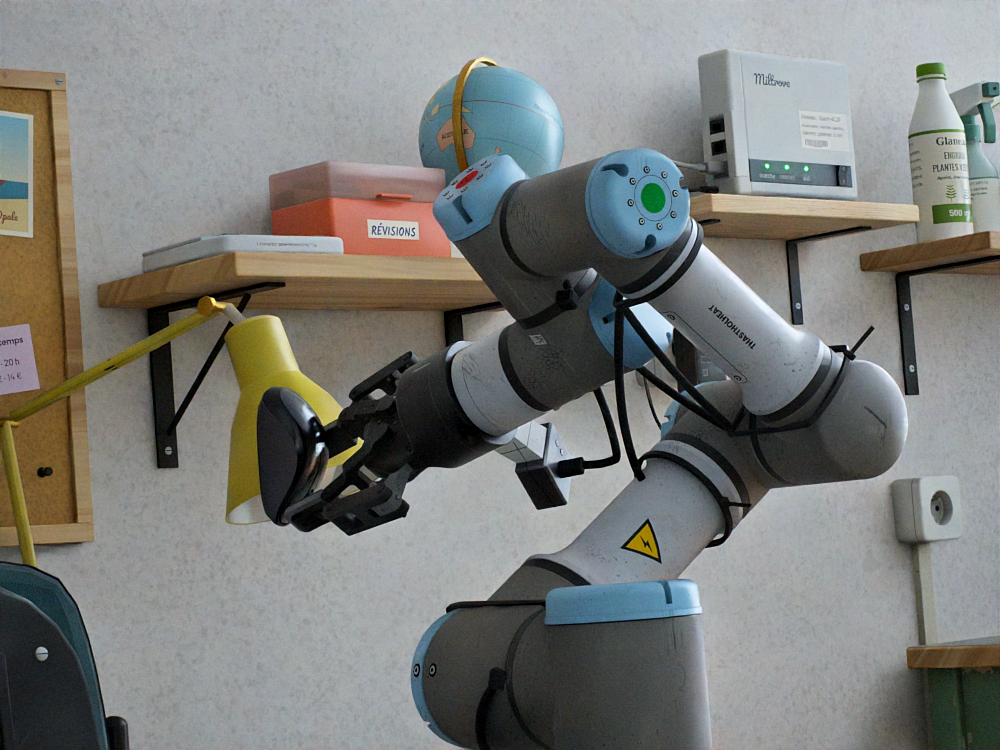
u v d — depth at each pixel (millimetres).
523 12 2534
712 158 2604
